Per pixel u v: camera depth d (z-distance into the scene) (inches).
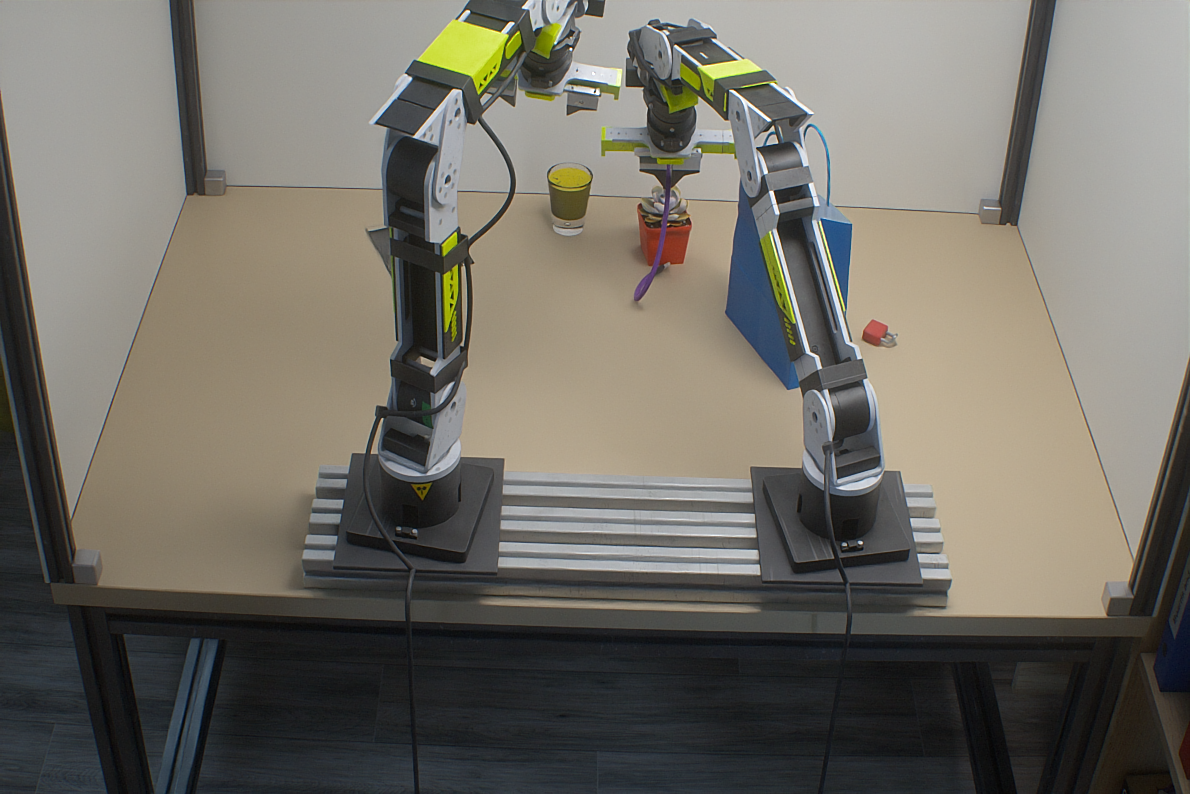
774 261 73.34
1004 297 93.93
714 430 83.40
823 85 96.04
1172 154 73.09
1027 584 75.80
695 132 85.89
